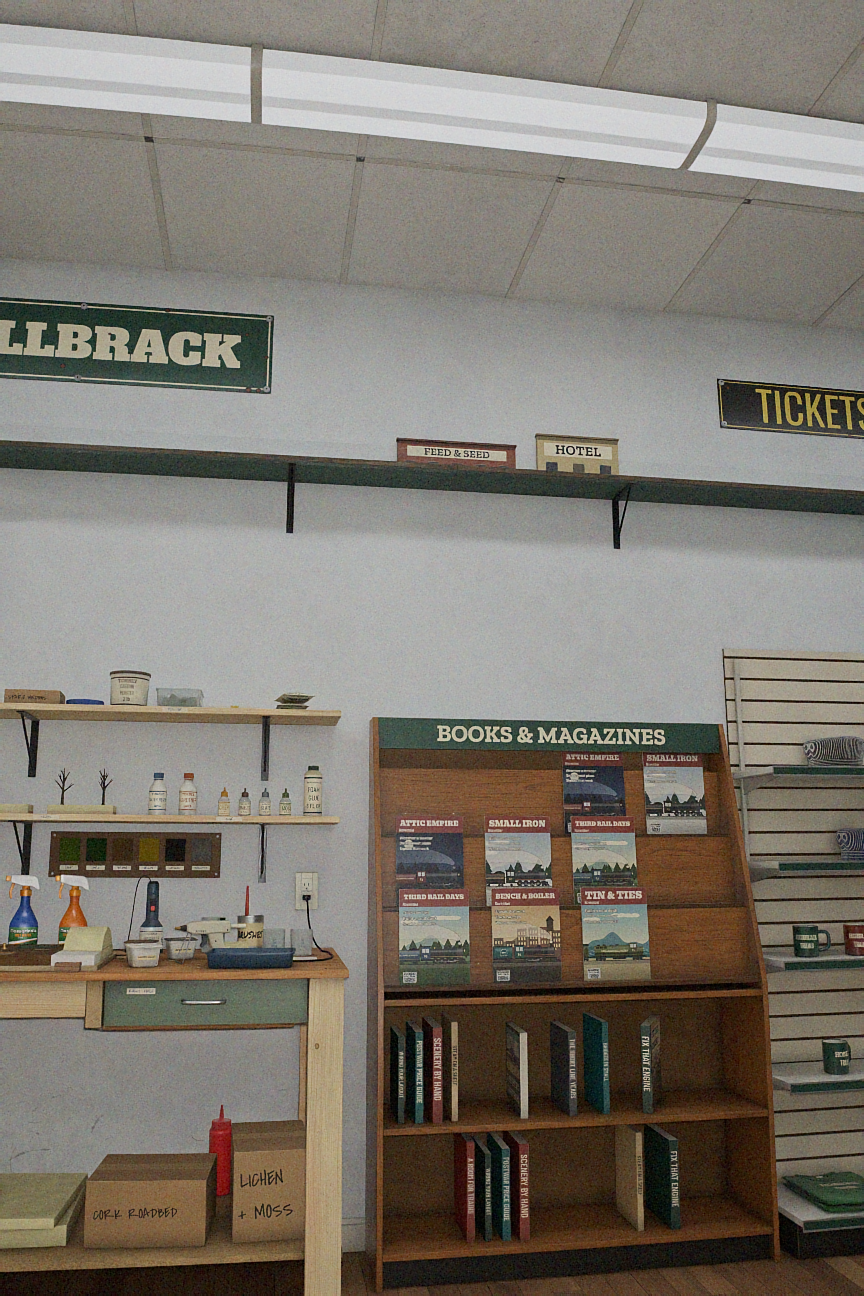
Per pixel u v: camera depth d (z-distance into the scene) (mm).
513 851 3169
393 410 3566
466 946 3003
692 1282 2770
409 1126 2833
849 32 2474
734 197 3130
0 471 3308
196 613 3320
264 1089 3072
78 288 3472
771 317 3852
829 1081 3032
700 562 3640
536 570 3535
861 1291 2683
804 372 3865
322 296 3609
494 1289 2740
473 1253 2774
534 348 3701
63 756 3168
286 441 3482
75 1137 2963
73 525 3312
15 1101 2956
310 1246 2443
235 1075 3067
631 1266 2861
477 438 3596
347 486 3486
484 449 3568
